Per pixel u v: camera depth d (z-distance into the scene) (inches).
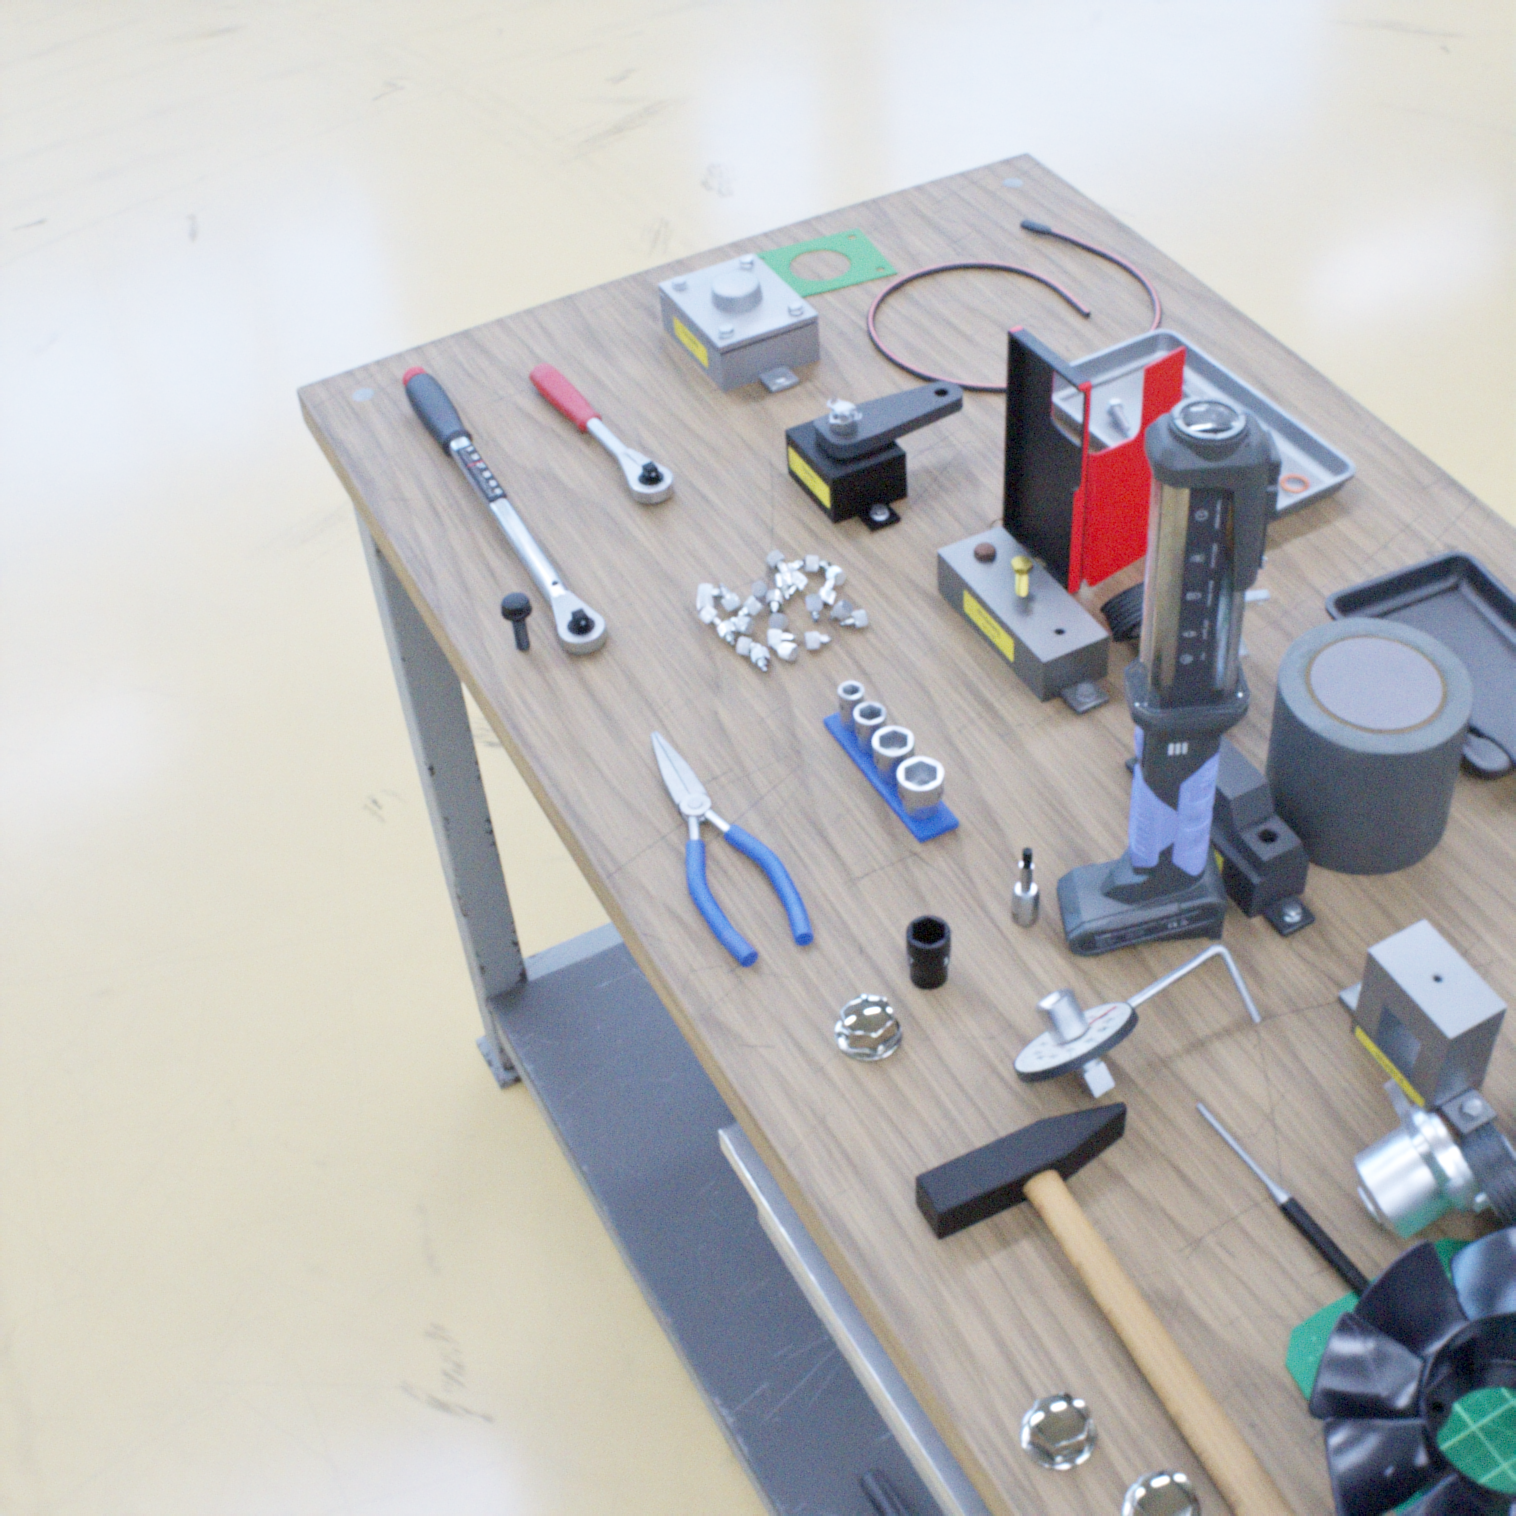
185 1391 76.51
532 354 64.93
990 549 53.81
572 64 155.42
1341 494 57.07
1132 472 53.12
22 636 110.21
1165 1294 39.63
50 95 161.69
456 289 132.13
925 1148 42.61
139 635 109.38
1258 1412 37.57
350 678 105.49
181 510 117.22
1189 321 63.79
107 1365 77.47
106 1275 80.53
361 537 68.20
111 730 104.08
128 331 132.29
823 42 155.03
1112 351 61.39
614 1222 74.62
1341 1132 41.97
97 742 103.51
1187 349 61.43
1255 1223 40.60
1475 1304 37.06
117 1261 80.99
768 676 53.29
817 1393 69.01
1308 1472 36.54
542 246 135.21
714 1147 76.70
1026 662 51.81
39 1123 86.28
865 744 50.45
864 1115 43.33
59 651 109.00
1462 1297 37.37
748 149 142.93
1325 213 132.19
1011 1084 43.60
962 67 150.39
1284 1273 39.70
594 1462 73.53
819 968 46.29
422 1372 76.68
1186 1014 44.55
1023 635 51.65
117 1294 79.85
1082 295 65.22
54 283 138.12
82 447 122.91
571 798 50.67
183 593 111.66
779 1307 71.58
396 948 92.19
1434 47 150.17
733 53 154.65
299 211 141.88
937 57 151.89
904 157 140.57
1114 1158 42.04
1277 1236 40.33
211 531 115.50
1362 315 123.13
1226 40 151.90
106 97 159.94
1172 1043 44.02
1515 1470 35.91
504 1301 78.76
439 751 73.50
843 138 143.18
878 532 57.18
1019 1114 43.03
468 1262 80.15
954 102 146.24
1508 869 46.71
